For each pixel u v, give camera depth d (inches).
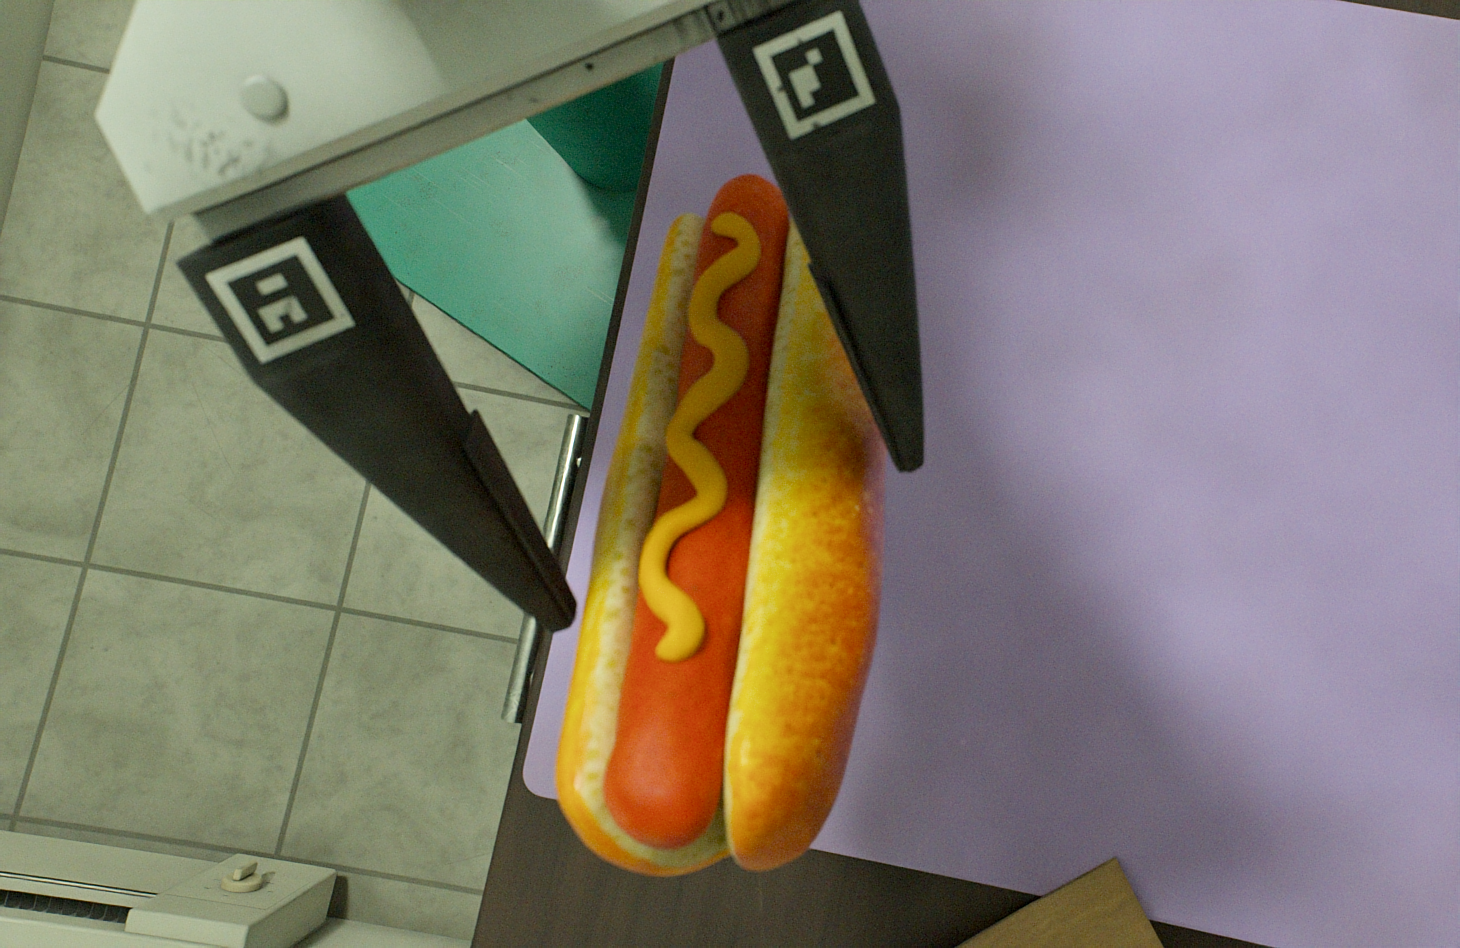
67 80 52.13
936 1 20.16
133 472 51.19
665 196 19.96
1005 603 19.58
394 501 9.38
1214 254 19.92
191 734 50.57
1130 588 19.60
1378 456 19.74
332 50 8.04
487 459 9.63
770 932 19.34
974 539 19.64
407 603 50.90
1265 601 19.60
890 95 9.08
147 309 51.59
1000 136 20.03
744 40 8.75
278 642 50.79
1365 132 20.05
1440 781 19.44
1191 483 19.70
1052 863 19.35
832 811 19.38
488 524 9.58
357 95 8.14
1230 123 20.05
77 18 52.28
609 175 49.01
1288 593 19.60
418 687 50.70
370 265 9.11
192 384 51.41
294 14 7.95
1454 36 20.14
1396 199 19.98
